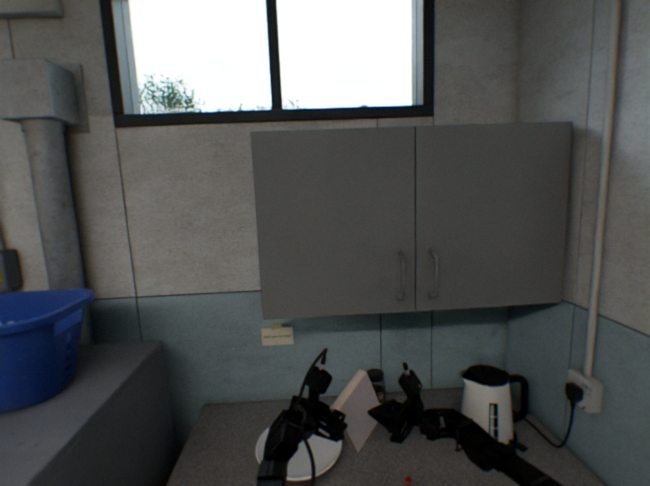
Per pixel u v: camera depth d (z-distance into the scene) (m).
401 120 1.203
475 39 1.175
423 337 1.328
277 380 1.325
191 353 1.292
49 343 0.786
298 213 0.933
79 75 1.126
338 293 0.972
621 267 0.834
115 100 1.141
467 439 0.693
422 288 0.982
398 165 0.927
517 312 1.266
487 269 0.983
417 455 1.025
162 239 1.224
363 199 0.936
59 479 0.645
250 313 1.280
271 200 0.924
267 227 0.935
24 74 1.000
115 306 1.252
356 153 0.917
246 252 1.246
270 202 0.925
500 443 0.661
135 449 0.926
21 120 1.037
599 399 0.905
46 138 1.055
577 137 0.950
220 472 0.992
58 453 0.647
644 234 0.773
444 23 1.163
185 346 1.287
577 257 0.973
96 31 1.114
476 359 1.353
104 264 1.227
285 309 0.971
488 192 0.950
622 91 0.808
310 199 0.929
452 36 1.170
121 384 0.876
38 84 1.006
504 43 1.182
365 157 0.920
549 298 1.005
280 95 1.205
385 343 1.324
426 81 1.180
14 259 1.188
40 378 0.788
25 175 1.170
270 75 1.193
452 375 1.358
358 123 1.198
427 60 1.170
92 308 1.249
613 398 0.873
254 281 1.263
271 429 0.678
